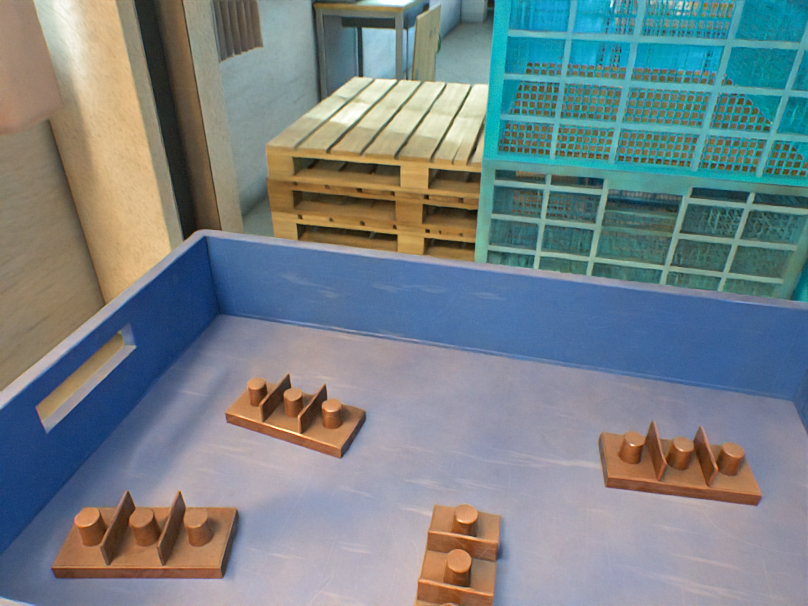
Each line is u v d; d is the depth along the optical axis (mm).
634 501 455
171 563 395
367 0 3370
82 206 1798
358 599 389
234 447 499
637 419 529
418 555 416
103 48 1515
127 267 1883
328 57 3631
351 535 429
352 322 627
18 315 1659
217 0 1986
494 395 555
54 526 433
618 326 554
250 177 2869
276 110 3043
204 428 517
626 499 456
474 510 409
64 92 1609
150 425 519
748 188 852
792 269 898
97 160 1698
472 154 2445
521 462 487
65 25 1507
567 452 496
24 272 1660
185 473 475
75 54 1542
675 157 891
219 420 525
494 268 558
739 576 404
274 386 544
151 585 396
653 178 876
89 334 469
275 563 410
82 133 1663
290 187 2206
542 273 551
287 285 622
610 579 401
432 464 484
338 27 3726
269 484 466
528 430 517
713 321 529
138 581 398
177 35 530
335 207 2268
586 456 493
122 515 411
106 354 1958
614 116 1071
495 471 479
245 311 654
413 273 577
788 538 429
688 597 391
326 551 418
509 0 802
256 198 2959
